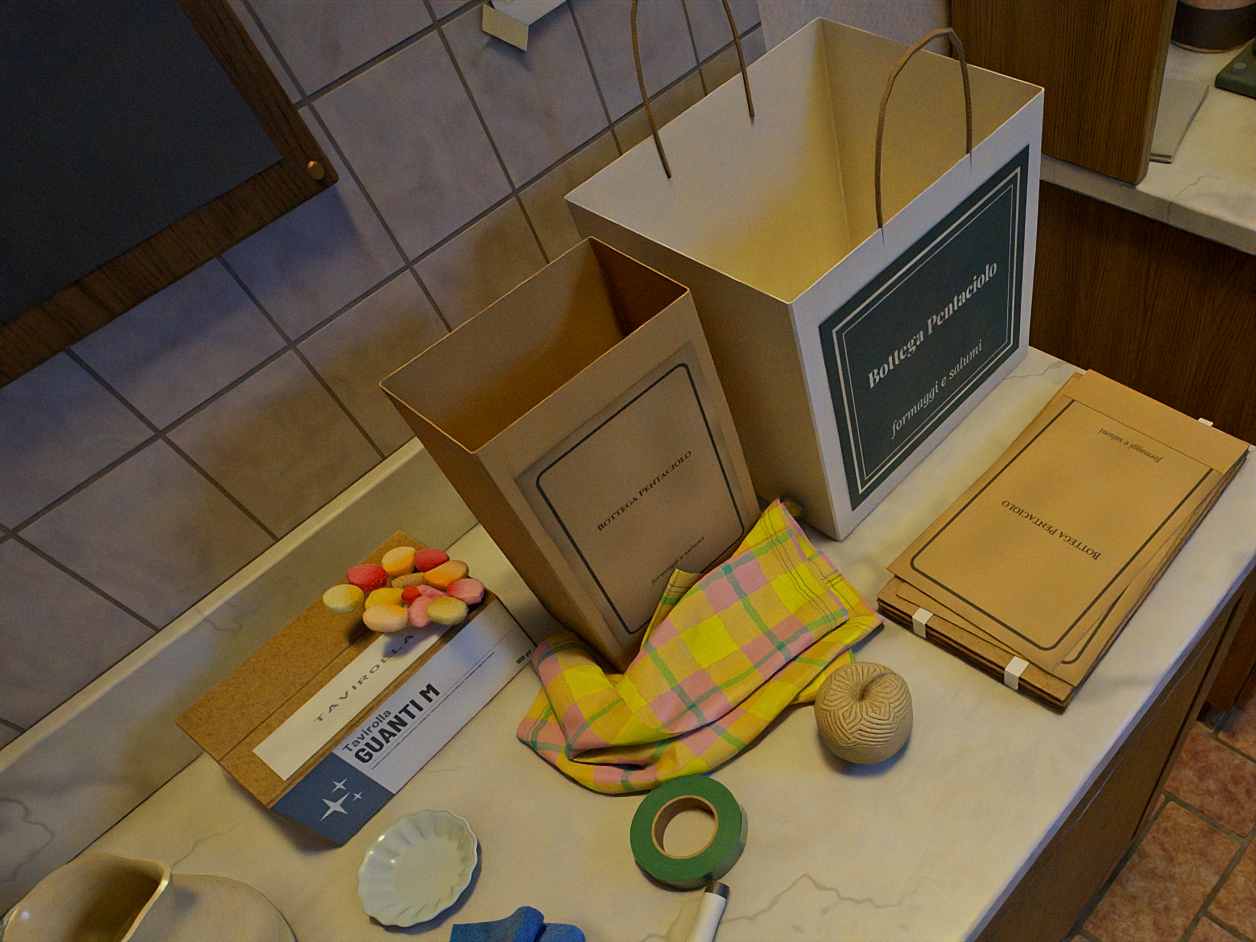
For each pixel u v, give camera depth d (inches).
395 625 22.53
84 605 22.40
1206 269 36.64
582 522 21.66
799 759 24.61
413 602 23.43
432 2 21.44
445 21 21.85
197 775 26.09
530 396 22.84
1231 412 41.20
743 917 22.64
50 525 20.98
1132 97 32.94
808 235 31.05
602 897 23.21
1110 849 43.97
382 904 23.25
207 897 20.55
